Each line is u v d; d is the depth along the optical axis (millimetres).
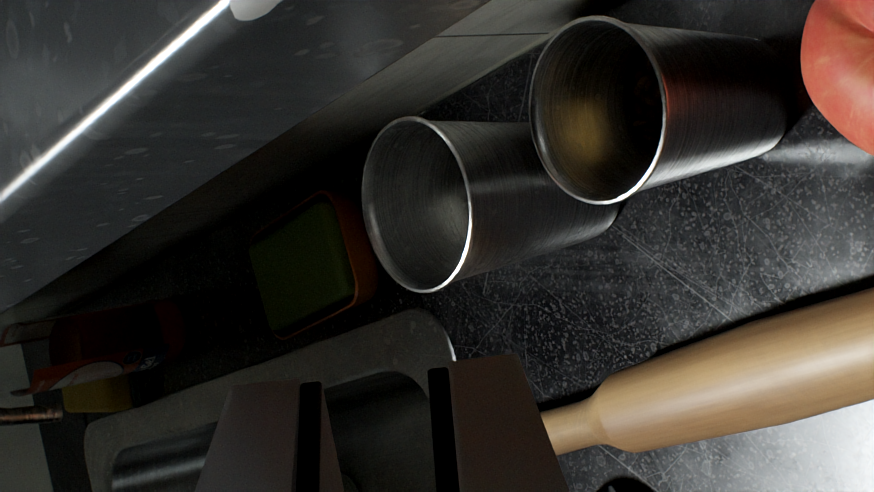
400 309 702
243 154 103
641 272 558
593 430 547
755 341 470
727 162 476
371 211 544
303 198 764
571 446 568
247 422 110
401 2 74
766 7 489
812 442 499
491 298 640
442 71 602
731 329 494
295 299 734
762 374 463
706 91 440
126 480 1065
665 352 553
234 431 109
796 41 481
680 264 540
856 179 468
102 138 87
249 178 731
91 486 1080
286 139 658
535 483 100
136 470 1069
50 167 93
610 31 462
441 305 672
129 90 80
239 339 848
